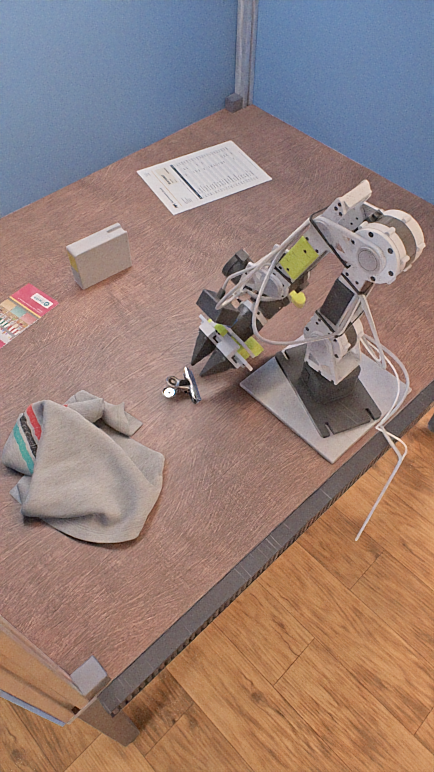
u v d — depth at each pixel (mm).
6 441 1063
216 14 1507
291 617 1560
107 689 830
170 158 1585
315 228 836
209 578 921
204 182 1523
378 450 1063
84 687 797
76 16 1253
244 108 1739
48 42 1245
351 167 1570
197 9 1457
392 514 1735
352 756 1377
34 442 1023
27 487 986
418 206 1475
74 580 917
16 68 1232
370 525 1714
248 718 1421
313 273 1328
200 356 1129
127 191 1498
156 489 988
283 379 1140
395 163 1493
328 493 1012
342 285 878
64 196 1484
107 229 1258
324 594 1596
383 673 1483
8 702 1436
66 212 1446
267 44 1584
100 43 1330
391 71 1359
